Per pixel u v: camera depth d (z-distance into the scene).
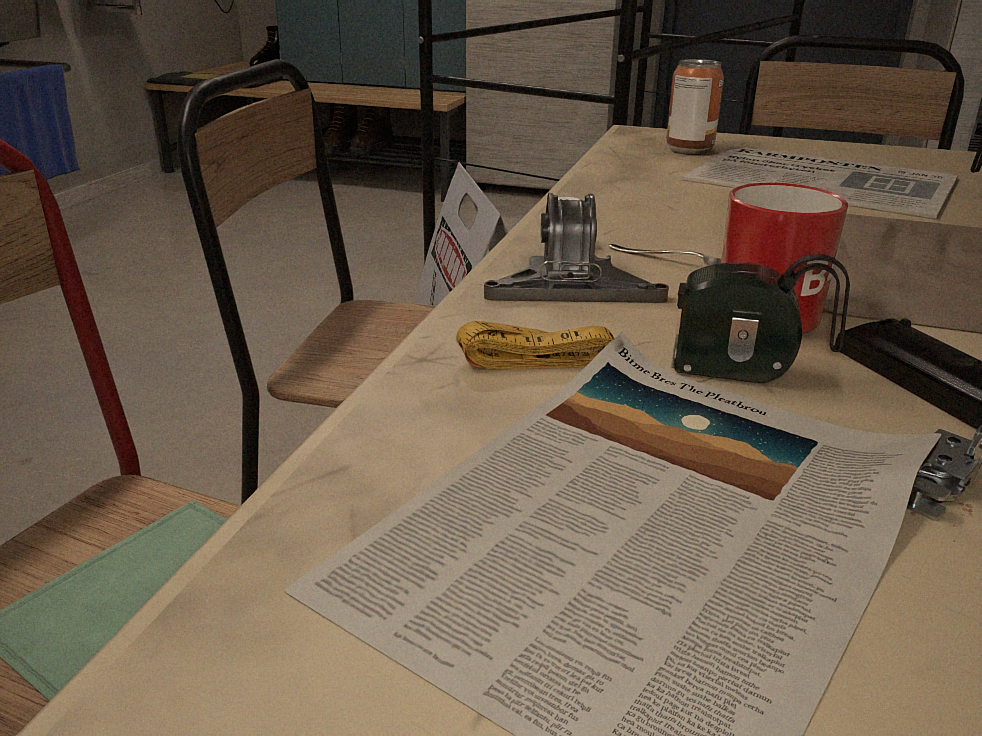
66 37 3.281
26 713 0.660
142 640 0.349
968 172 1.068
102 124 3.526
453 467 0.465
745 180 1.000
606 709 0.320
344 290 1.420
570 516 0.425
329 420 0.508
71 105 3.355
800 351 0.600
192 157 0.981
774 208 0.649
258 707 0.320
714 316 0.540
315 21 3.657
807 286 0.598
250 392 1.108
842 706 0.323
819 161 1.089
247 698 0.323
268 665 0.338
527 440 0.489
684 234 0.832
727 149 1.167
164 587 0.377
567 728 0.312
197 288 2.650
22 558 0.822
